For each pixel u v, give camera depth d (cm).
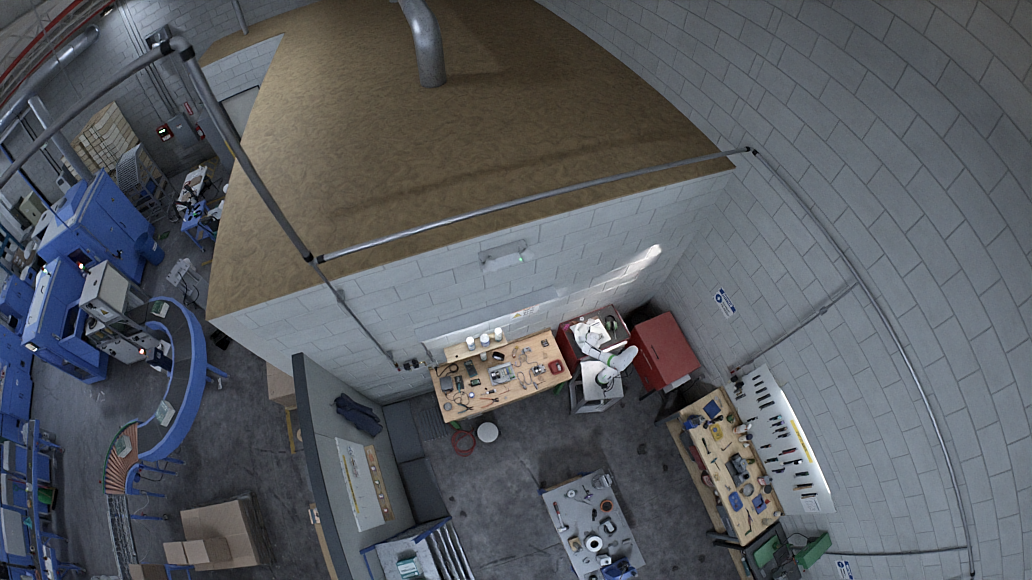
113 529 191.4
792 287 236.5
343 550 173.2
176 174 700.3
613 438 409.0
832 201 183.1
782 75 188.0
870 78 125.5
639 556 259.7
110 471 236.8
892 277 146.3
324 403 258.5
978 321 84.0
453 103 300.0
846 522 175.0
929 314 119.9
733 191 275.9
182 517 263.9
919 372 126.8
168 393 321.6
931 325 118.5
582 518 286.0
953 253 100.1
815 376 222.5
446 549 266.8
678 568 305.6
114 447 259.1
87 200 361.4
